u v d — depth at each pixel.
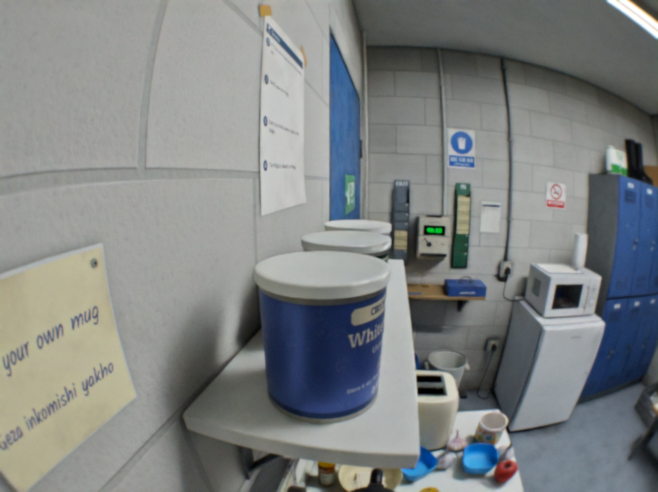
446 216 2.052
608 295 1.459
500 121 1.845
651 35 0.379
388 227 0.503
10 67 0.056
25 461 0.053
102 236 0.160
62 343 0.118
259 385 0.288
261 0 0.335
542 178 1.850
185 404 0.242
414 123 1.978
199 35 0.228
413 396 0.268
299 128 0.556
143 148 0.191
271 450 0.217
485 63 1.776
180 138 0.234
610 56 0.956
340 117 1.019
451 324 2.178
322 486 0.610
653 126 1.357
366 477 0.610
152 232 0.210
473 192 1.984
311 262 0.276
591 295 1.473
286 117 0.485
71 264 0.130
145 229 0.202
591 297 1.475
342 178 1.100
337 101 0.953
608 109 1.555
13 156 0.083
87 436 0.118
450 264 2.104
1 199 0.079
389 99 1.979
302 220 0.617
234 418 0.235
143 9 0.147
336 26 0.887
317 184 0.728
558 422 1.562
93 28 0.110
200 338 0.276
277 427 0.229
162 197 0.220
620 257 1.395
